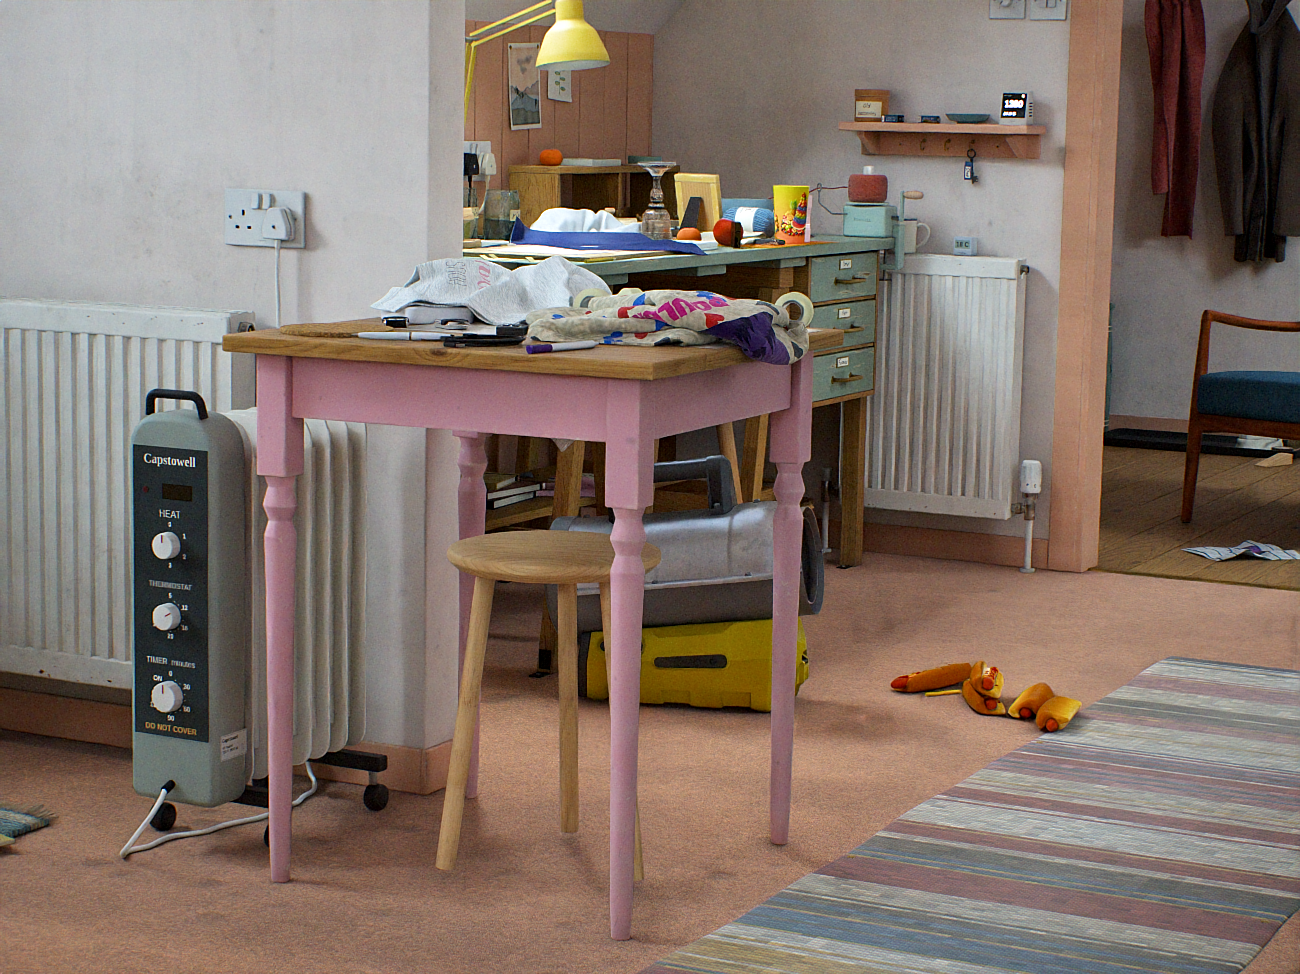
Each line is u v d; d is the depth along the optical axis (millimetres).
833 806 4154
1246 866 3849
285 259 4183
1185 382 9054
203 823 3982
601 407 3377
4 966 3305
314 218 4149
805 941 3456
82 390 4273
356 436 4037
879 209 6237
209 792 3756
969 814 4106
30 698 4517
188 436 3699
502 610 5729
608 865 3803
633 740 3418
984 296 6294
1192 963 3399
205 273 4258
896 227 6279
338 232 4132
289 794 3670
